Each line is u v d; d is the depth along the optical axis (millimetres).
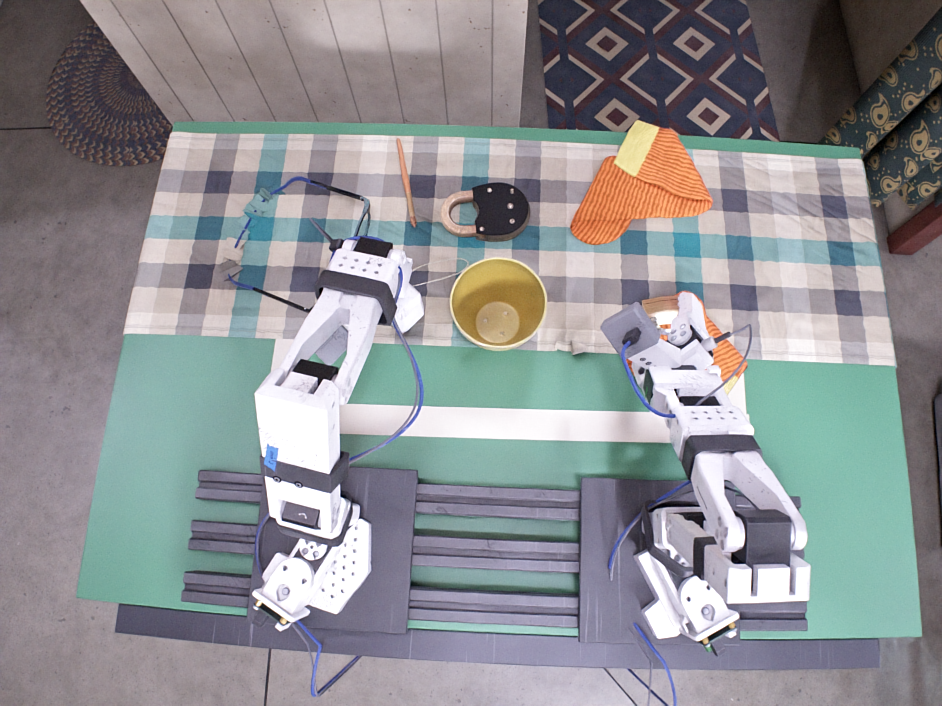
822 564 627
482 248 735
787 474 655
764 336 699
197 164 774
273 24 892
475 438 671
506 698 1224
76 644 1256
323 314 477
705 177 760
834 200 749
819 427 669
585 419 676
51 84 1677
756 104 1622
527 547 609
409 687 1232
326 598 577
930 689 1206
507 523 645
